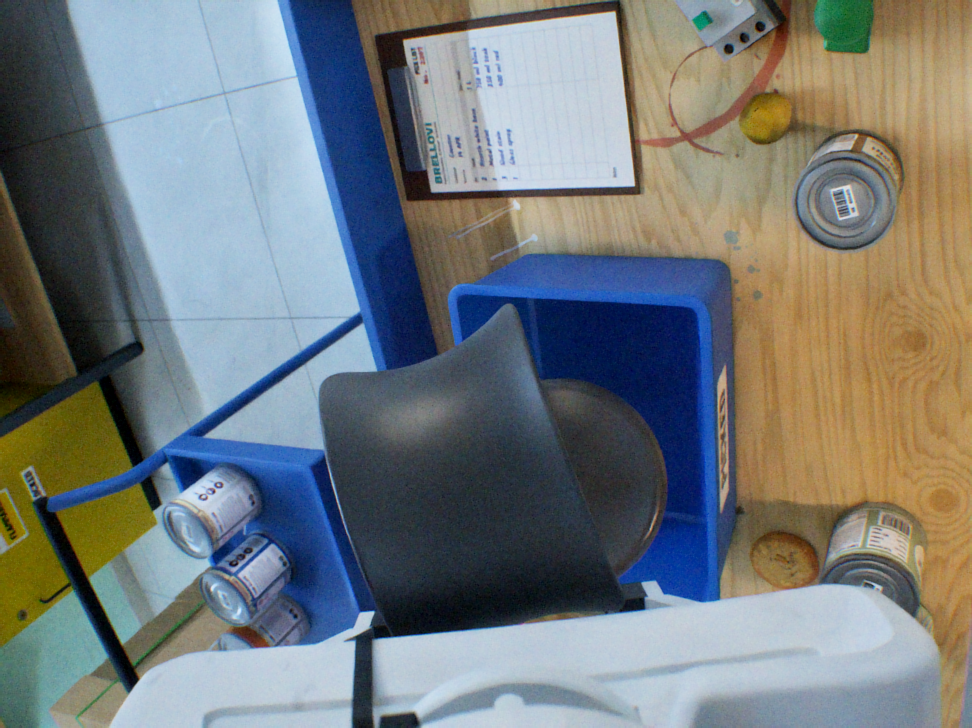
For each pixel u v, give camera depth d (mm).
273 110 1993
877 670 160
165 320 2536
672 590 785
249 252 2237
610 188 752
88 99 2283
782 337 740
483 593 254
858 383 724
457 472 253
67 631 3106
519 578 252
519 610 259
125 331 2662
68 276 2689
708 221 727
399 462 256
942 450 712
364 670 198
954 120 598
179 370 2610
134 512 2842
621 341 814
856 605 207
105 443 2740
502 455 249
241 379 2482
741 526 847
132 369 2734
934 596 776
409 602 249
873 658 164
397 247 866
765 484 813
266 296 2279
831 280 697
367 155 820
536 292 697
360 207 813
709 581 743
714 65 666
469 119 786
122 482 1285
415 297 895
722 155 696
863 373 718
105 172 2379
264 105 1999
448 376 267
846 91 627
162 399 2724
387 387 272
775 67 644
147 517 2890
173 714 192
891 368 704
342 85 785
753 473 814
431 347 922
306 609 1395
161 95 2143
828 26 537
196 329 2482
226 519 1250
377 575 246
